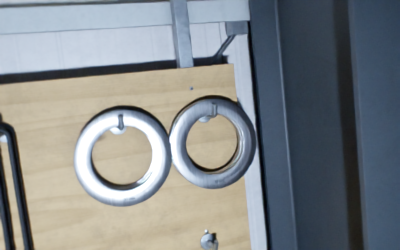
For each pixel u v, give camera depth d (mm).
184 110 1002
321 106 1017
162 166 969
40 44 1176
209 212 1098
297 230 1228
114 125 928
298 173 1176
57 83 953
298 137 1148
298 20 1067
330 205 1036
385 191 782
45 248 968
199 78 1064
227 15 1142
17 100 928
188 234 1083
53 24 998
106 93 990
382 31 755
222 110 1011
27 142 940
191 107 985
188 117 983
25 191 946
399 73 774
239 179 1120
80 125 976
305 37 1046
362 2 737
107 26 1040
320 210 1086
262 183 1437
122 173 1016
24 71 1166
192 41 1321
